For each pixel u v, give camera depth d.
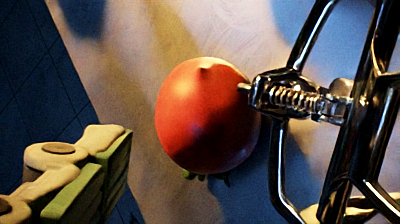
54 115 1.861
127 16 0.351
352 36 0.248
